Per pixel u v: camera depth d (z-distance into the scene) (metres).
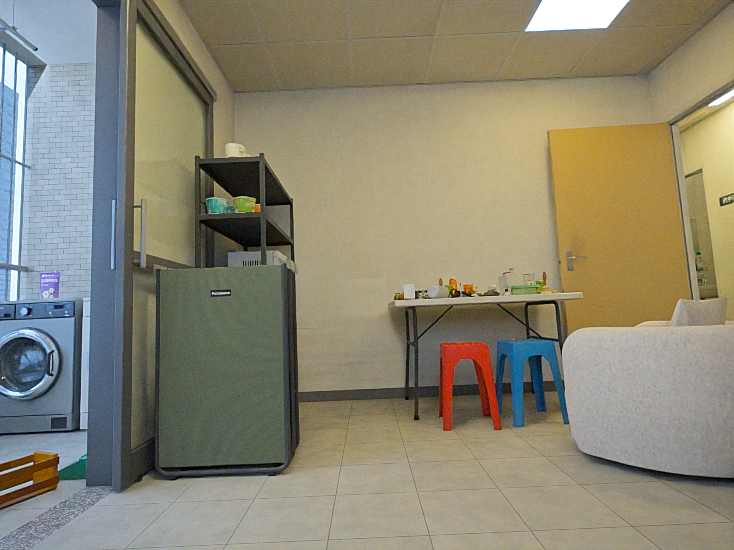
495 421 2.241
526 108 3.428
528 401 2.886
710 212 4.296
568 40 2.962
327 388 3.207
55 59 3.422
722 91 2.789
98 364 1.741
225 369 1.767
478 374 2.554
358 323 3.256
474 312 3.261
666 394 1.480
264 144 3.406
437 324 3.253
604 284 3.125
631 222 3.163
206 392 1.758
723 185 4.128
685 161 4.597
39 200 3.366
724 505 1.307
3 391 2.550
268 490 1.575
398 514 1.341
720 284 4.213
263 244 2.314
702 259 5.608
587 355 1.695
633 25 2.832
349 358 3.229
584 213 3.184
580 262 3.148
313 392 3.201
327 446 2.079
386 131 3.413
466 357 2.311
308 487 1.586
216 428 1.743
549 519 1.268
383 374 3.216
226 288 1.801
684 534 1.154
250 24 2.663
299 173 3.380
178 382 1.764
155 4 2.028
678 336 1.503
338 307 3.269
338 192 3.363
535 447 1.928
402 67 3.200
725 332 1.478
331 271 3.298
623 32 2.902
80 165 3.394
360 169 3.382
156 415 1.747
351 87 3.440
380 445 2.058
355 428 2.388
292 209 3.279
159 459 1.733
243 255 2.763
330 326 3.255
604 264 3.140
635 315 3.093
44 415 2.584
